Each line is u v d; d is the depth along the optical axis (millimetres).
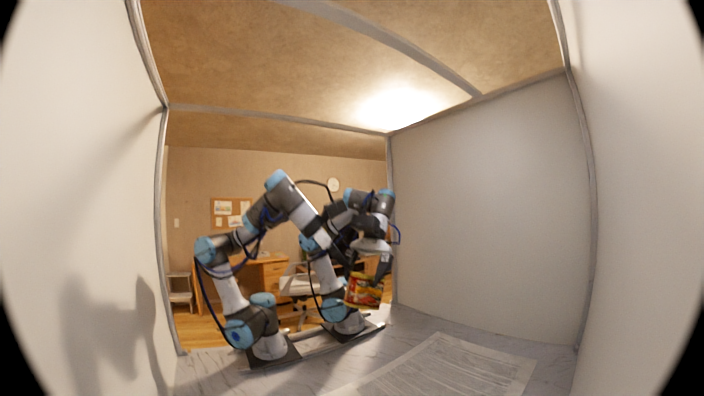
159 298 446
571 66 378
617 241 157
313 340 716
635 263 81
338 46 1168
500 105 653
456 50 1177
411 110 1975
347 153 3958
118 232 265
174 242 2425
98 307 139
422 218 949
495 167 675
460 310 735
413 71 1449
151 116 456
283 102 1823
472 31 986
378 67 1402
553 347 375
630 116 90
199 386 353
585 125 390
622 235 136
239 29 911
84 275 127
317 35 1059
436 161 898
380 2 848
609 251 200
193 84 1295
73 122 120
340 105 1983
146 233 430
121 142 285
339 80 1551
